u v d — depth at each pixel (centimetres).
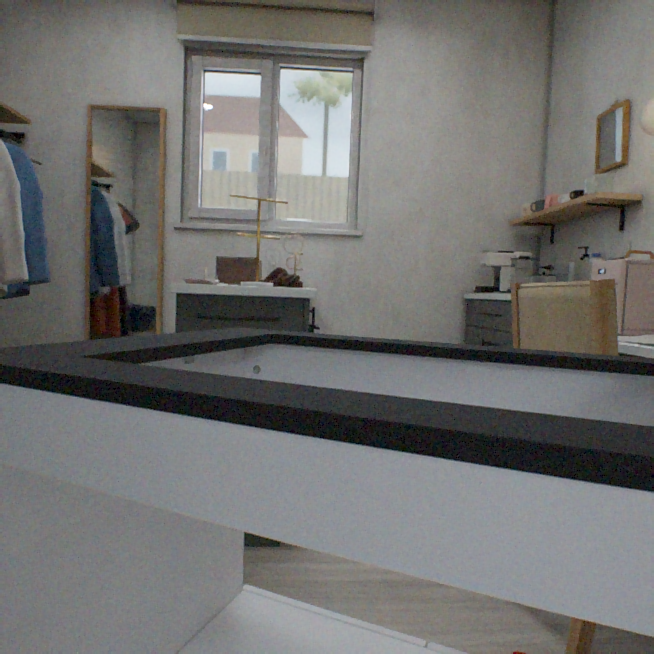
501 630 127.6
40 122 266.5
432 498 24.4
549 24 276.5
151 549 62.8
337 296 282.1
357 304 283.1
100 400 33.0
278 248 278.4
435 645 72.1
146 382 32.4
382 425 25.1
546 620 132.2
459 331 287.3
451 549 24.2
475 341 268.0
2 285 213.2
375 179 278.2
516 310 138.0
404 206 280.2
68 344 51.0
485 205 282.5
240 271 223.8
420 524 24.7
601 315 98.9
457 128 278.4
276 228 275.5
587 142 239.4
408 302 284.5
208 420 29.7
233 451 29.1
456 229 282.7
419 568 24.9
